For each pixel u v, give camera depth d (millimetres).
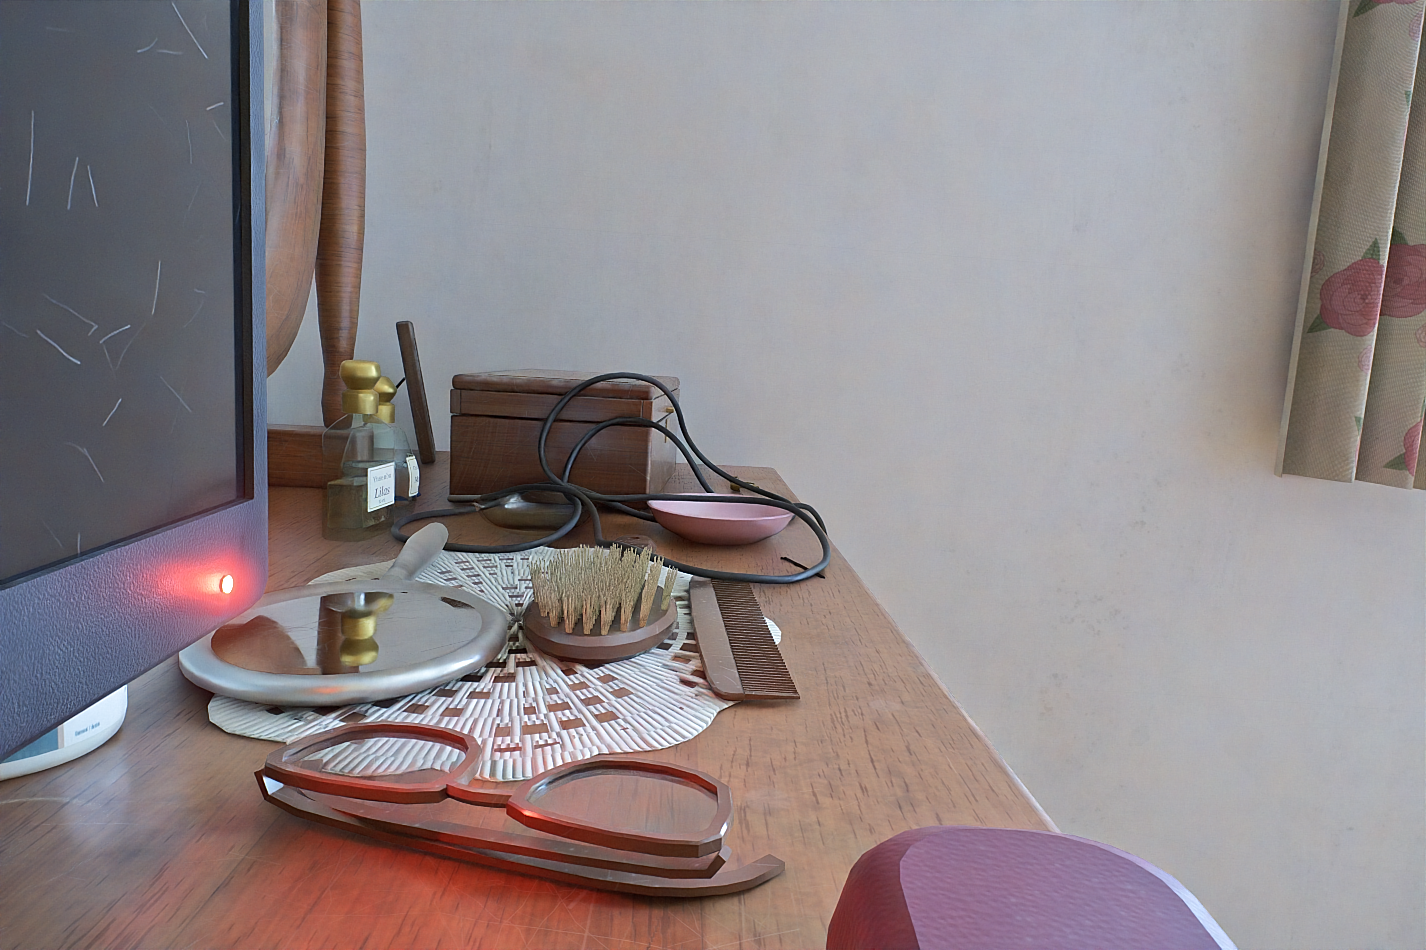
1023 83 1032
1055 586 1112
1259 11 1032
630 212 1033
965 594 1108
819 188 1038
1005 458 1088
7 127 141
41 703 152
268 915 206
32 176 147
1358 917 1187
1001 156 1042
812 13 1013
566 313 1045
